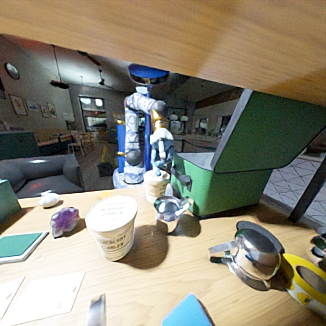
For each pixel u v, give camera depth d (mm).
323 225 1478
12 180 1062
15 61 3235
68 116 6006
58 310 165
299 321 168
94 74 4848
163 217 274
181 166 413
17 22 72
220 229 320
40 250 242
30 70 3734
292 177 1709
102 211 226
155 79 654
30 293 179
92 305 121
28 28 76
